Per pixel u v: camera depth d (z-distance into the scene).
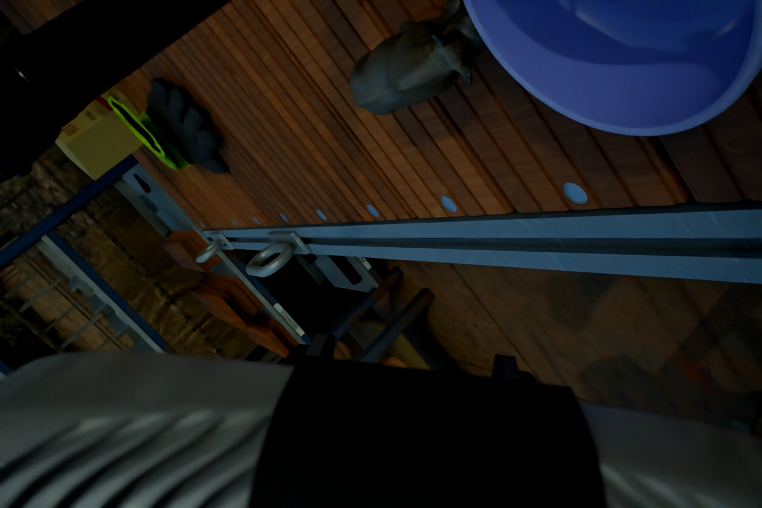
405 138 0.507
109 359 0.068
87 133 1.047
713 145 0.307
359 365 0.068
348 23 0.452
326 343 0.227
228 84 0.705
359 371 0.067
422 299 2.545
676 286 1.444
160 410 0.059
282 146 0.719
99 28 0.286
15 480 0.054
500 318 2.267
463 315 2.503
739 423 1.492
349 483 0.053
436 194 0.537
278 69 0.584
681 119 0.235
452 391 0.064
